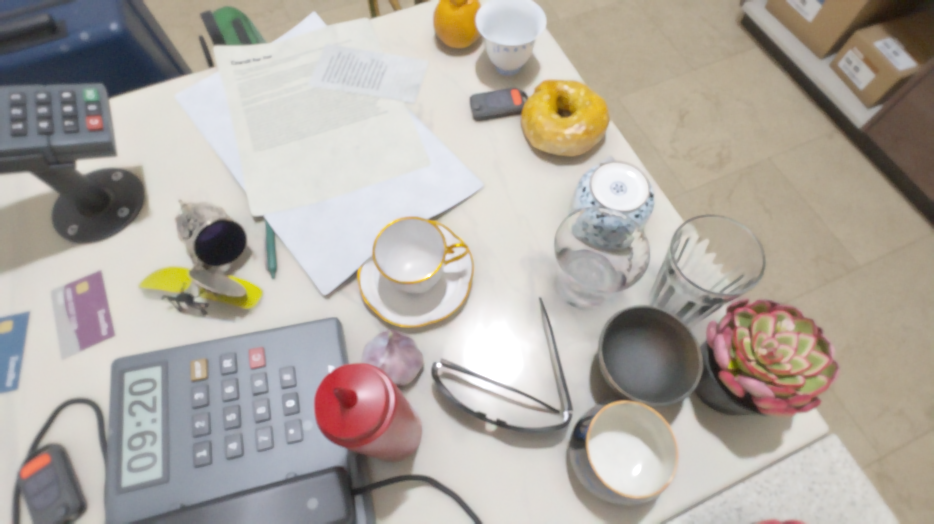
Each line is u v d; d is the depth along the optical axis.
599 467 0.444
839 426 1.186
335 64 0.673
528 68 0.669
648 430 0.450
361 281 0.522
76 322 0.520
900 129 1.348
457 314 0.521
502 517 0.439
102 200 0.568
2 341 0.512
